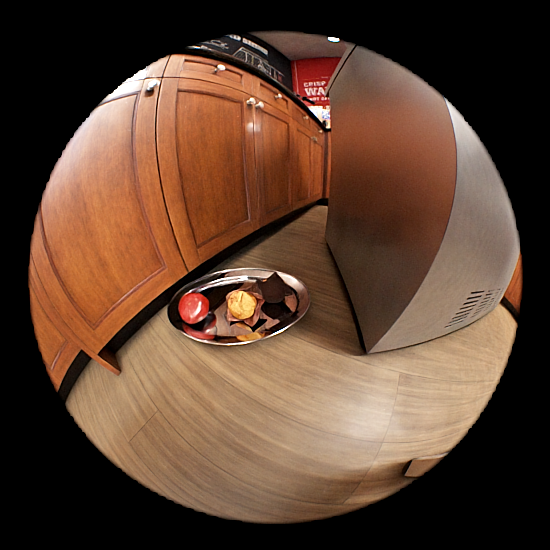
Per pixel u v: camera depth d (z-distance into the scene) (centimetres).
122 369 22.2
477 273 10.1
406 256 17.2
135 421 12.2
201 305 37.1
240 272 53.6
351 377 25.5
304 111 58.2
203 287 49.7
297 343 33.8
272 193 66.2
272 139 50.1
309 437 16.5
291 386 25.6
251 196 53.6
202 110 20.5
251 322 37.8
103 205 13.8
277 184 67.1
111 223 17.1
